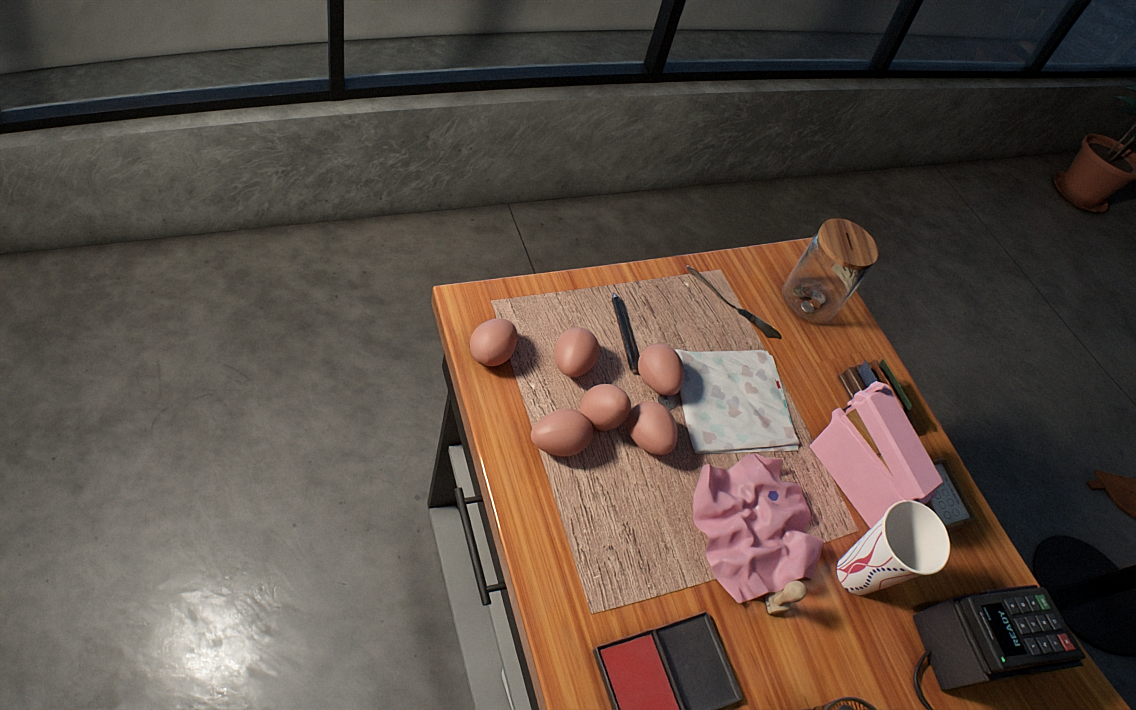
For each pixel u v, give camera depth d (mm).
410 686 1462
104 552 1605
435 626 1564
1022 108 2795
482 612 1487
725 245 2486
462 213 2500
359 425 1921
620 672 689
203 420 1888
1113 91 2858
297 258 2308
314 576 1626
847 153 2753
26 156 1964
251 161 2172
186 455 1813
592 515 830
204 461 1806
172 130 2023
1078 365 2192
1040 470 1891
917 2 2294
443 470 1500
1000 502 1815
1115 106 2957
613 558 793
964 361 2182
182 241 2320
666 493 853
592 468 874
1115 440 1976
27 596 1501
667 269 1114
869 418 799
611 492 852
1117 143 2696
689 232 2518
